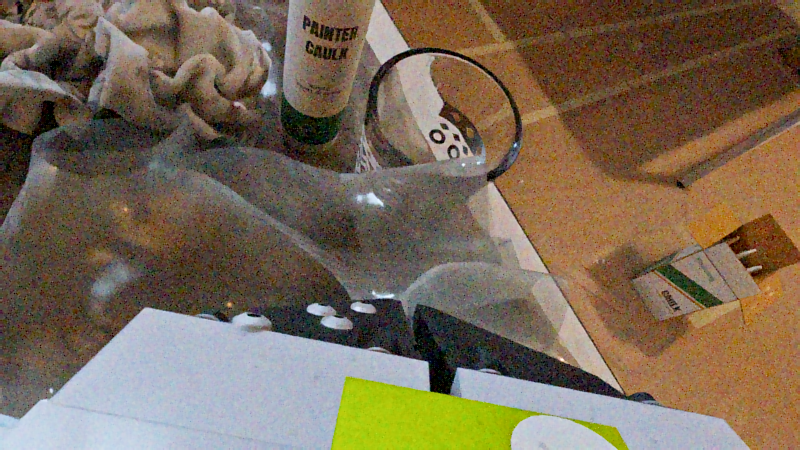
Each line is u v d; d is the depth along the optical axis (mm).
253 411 54
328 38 277
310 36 279
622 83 1969
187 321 67
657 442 64
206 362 60
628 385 1409
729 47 2300
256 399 56
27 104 296
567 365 94
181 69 326
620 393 81
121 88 292
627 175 1761
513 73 1821
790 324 1679
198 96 335
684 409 1427
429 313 124
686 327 1552
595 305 1491
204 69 337
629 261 1599
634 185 1750
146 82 303
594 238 1599
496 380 69
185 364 59
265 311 88
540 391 69
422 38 1765
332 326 86
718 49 2267
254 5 438
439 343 91
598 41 2044
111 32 295
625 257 1601
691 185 1831
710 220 1366
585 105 1855
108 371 56
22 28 320
